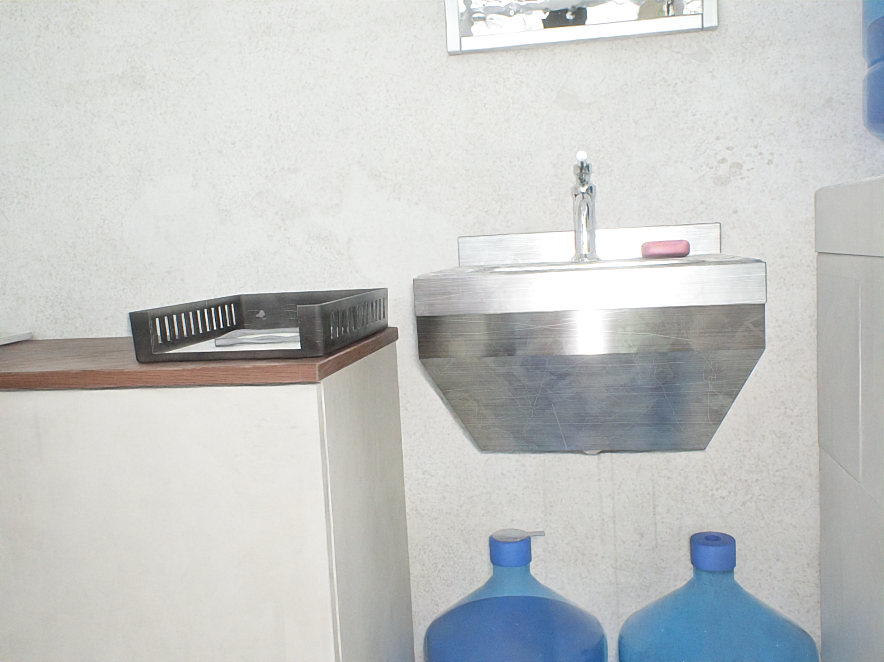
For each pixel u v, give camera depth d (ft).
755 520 4.337
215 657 3.474
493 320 3.280
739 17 4.083
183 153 4.659
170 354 3.501
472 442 4.554
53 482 3.515
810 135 4.086
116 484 3.465
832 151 4.077
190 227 4.701
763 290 3.086
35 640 3.616
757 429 4.284
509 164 4.354
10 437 3.527
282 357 3.421
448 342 3.321
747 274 3.089
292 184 4.570
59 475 3.507
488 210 4.399
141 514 3.460
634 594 4.491
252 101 4.557
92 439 3.461
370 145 4.470
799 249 4.153
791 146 4.107
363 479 3.841
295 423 3.297
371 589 3.912
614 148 4.253
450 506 4.616
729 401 3.402
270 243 4.629
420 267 4.497
